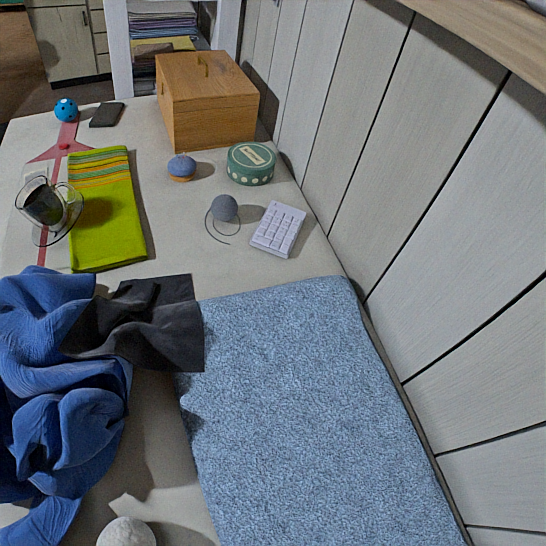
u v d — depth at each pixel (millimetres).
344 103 544
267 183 777
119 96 946
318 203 718
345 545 376
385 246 531
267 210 697
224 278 613
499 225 322
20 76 2575
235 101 734
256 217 710
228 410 462
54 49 2150
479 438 386
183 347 487
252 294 555
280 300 551
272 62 776
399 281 514
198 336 492
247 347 521
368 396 507
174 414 466
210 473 408
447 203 389
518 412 324
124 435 434
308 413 480
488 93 290
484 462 378
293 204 750
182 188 726
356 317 585
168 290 578
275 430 459
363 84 483
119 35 787
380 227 533
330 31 520
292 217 696
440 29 318
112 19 743
